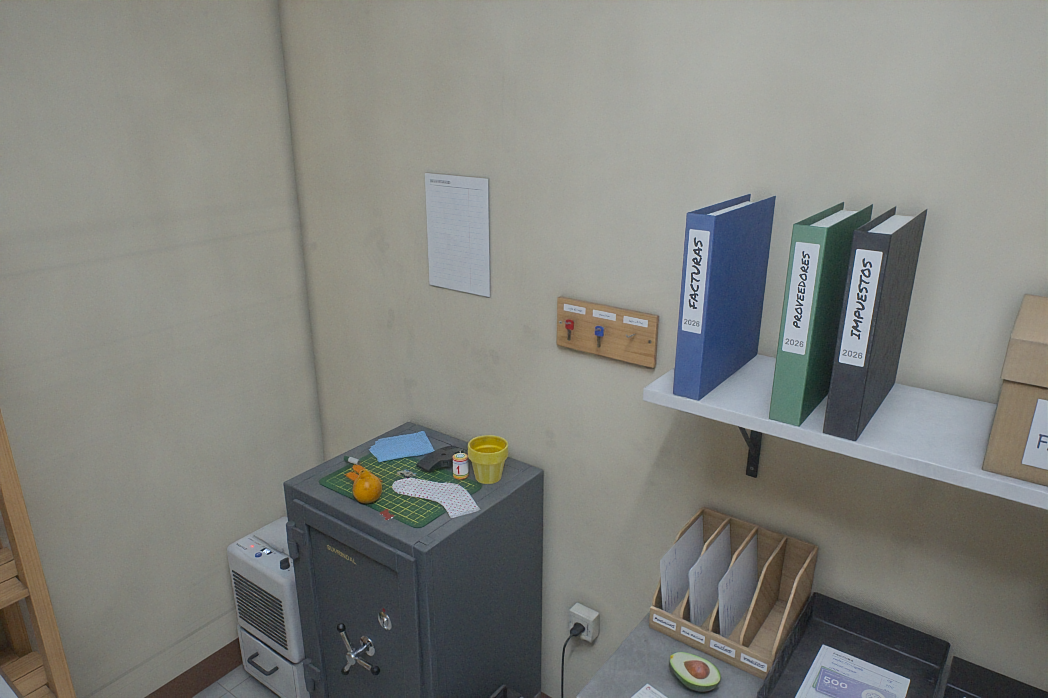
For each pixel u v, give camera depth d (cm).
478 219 181.7
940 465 104.3
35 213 166.7
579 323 170.5
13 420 171.7
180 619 219.4
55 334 175.3
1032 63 109.6
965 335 124.8
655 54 143.8
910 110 120.7
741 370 138.9
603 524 185.0
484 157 175.9
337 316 226.7
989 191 117.2
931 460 105.6
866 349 106.5
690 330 122.6
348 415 237.4
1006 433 99.7
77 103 169.1
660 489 171.5
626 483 177.0
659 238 154.1
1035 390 96.3
